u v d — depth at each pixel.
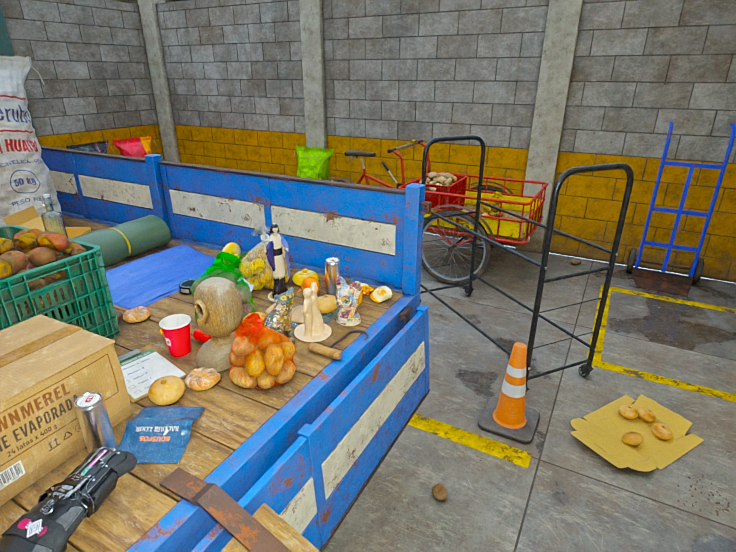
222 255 1.544
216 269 1.566
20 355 1.045
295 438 1.221
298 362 1.403
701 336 3.197
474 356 2.969
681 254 4.133
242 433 1.126
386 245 1.843
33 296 1.283
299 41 5.212
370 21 4.746
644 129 3.944
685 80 3.700
